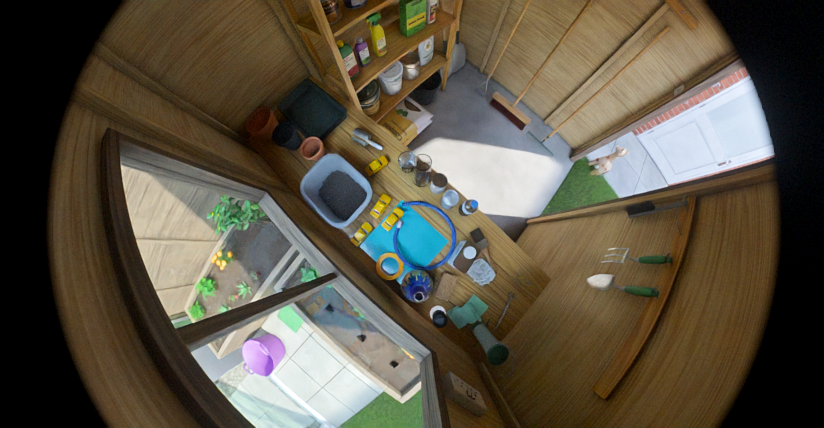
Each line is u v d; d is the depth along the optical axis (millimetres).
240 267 1332
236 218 975
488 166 1793
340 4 634
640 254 537
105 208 103
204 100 596
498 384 714
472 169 1790
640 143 1831
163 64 333
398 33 1032
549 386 519
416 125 1651
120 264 98
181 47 353
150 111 302
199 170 363
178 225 945
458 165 1794
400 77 1259
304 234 638
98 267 76
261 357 1572
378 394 1623
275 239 1349
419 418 1598
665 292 353
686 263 334
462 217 894
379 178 910
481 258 879
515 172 1788
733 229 193
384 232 889
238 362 1425
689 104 934
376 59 1012
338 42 759
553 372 551
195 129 527
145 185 602
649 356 301
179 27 289
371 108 1316
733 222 197
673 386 187
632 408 245
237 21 462
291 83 938
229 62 574
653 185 1784
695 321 226
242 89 726
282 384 1619
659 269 426
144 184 594
